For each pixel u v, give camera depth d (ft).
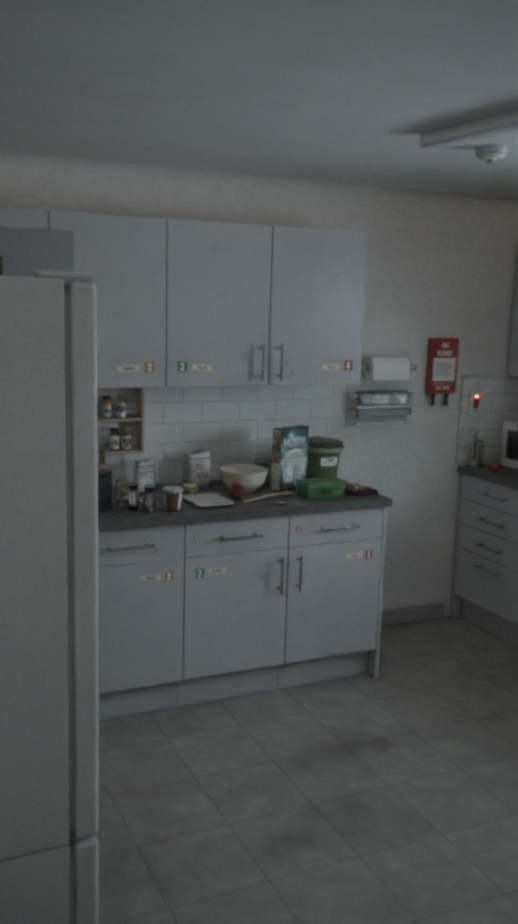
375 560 14.044
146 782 11.210
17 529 5.681
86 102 9.062
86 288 5.587
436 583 17.137
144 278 12.569
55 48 7.094
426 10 5.903
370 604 14.158
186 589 12.754
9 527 5.658
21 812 6.044
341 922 8.838
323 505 13.305
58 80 8.163
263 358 13.404
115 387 12.678
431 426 16.421
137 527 12.128
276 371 13.693
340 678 14.409
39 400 5.591
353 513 13.711
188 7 5.975
